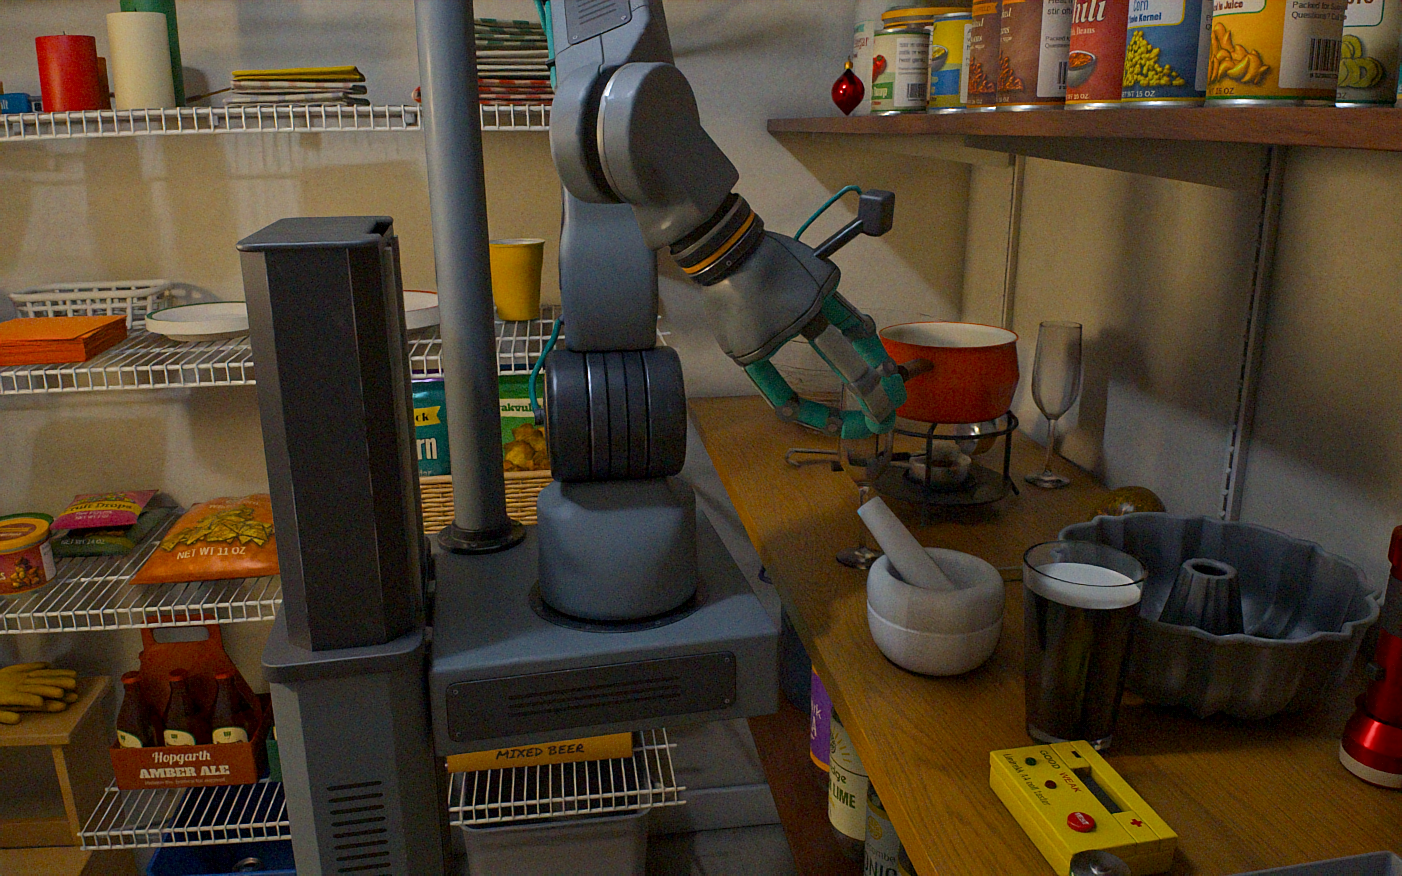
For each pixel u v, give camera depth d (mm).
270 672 789
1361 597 875
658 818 2089
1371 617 816
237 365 1372
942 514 1308
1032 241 1617
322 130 1309
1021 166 1632
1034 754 763
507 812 1938
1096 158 1032
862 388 673
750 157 1781
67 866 1677
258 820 1900
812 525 1274
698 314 1842
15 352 1356
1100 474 1447
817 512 1317
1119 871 598
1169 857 676
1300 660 800
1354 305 968
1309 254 1025
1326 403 1012
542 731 863
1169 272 1265
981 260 1808
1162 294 1281
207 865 1833
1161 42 730
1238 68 643
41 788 1917
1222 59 653
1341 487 996
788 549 1203
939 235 1861
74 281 1692
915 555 941
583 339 882
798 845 1436
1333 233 990
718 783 2102
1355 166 956
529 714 856
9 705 1714
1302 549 961
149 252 1696
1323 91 632
